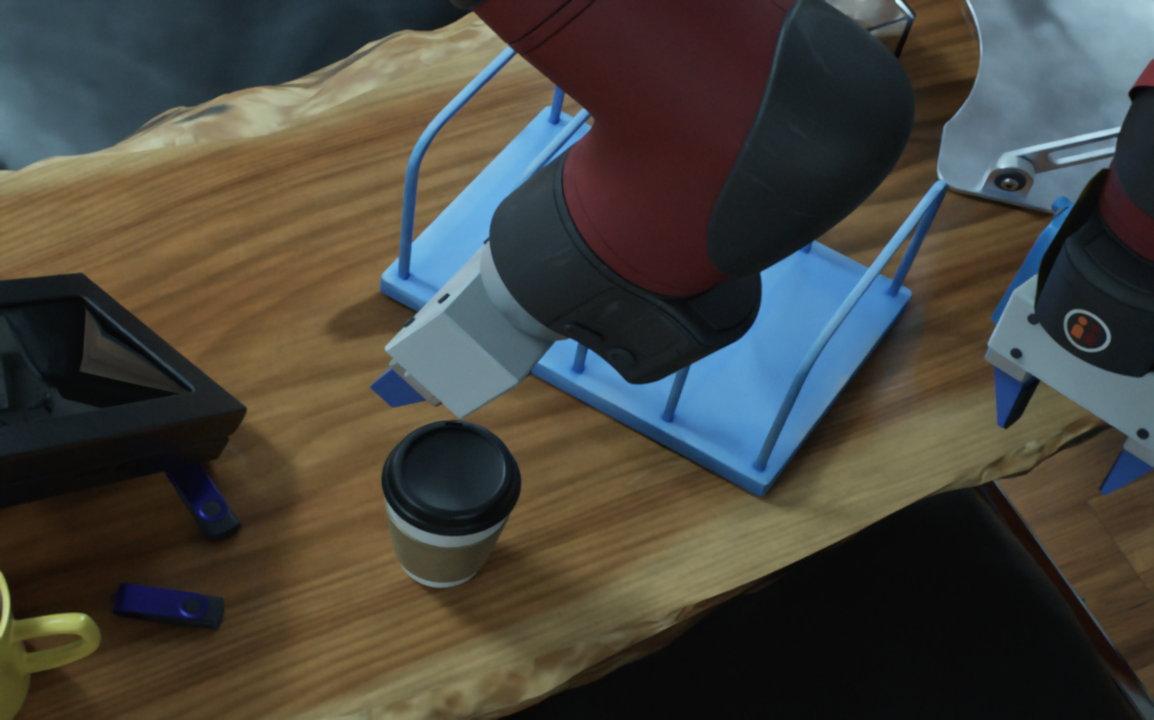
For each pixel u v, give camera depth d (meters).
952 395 1.163
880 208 1.234
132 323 1.086
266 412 1.108
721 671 1.319
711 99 0.714
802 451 1.131
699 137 0.723
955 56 1.312
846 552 1.381
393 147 1.219
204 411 1.042
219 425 1.057
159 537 1.059
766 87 0.711
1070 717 1.338
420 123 1.232
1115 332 0.865
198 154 1.200
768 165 0.721
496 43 1.274
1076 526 2.007
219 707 1.010
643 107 0.722
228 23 1.666
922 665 1.340
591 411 1.131
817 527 1.105
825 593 1.360
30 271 1.142
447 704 1.028
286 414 1.108
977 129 1.270
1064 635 1.370
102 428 0.975
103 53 1.630
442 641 1.044
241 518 1.070
